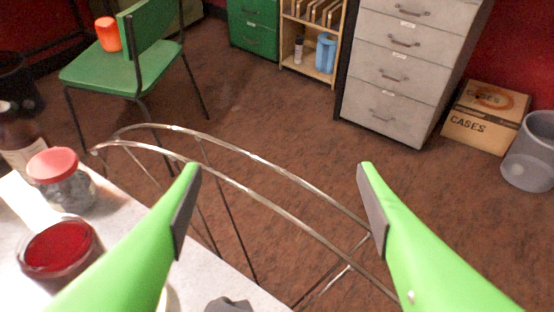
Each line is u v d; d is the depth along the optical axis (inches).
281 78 93.57
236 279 21.24
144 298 3.17
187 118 82.77
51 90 89.02
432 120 69.16
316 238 15.81
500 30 72.30
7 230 23.45
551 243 62.39
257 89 90.36
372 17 62.94
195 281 21.16
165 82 91.82
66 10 90.69
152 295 3.35
